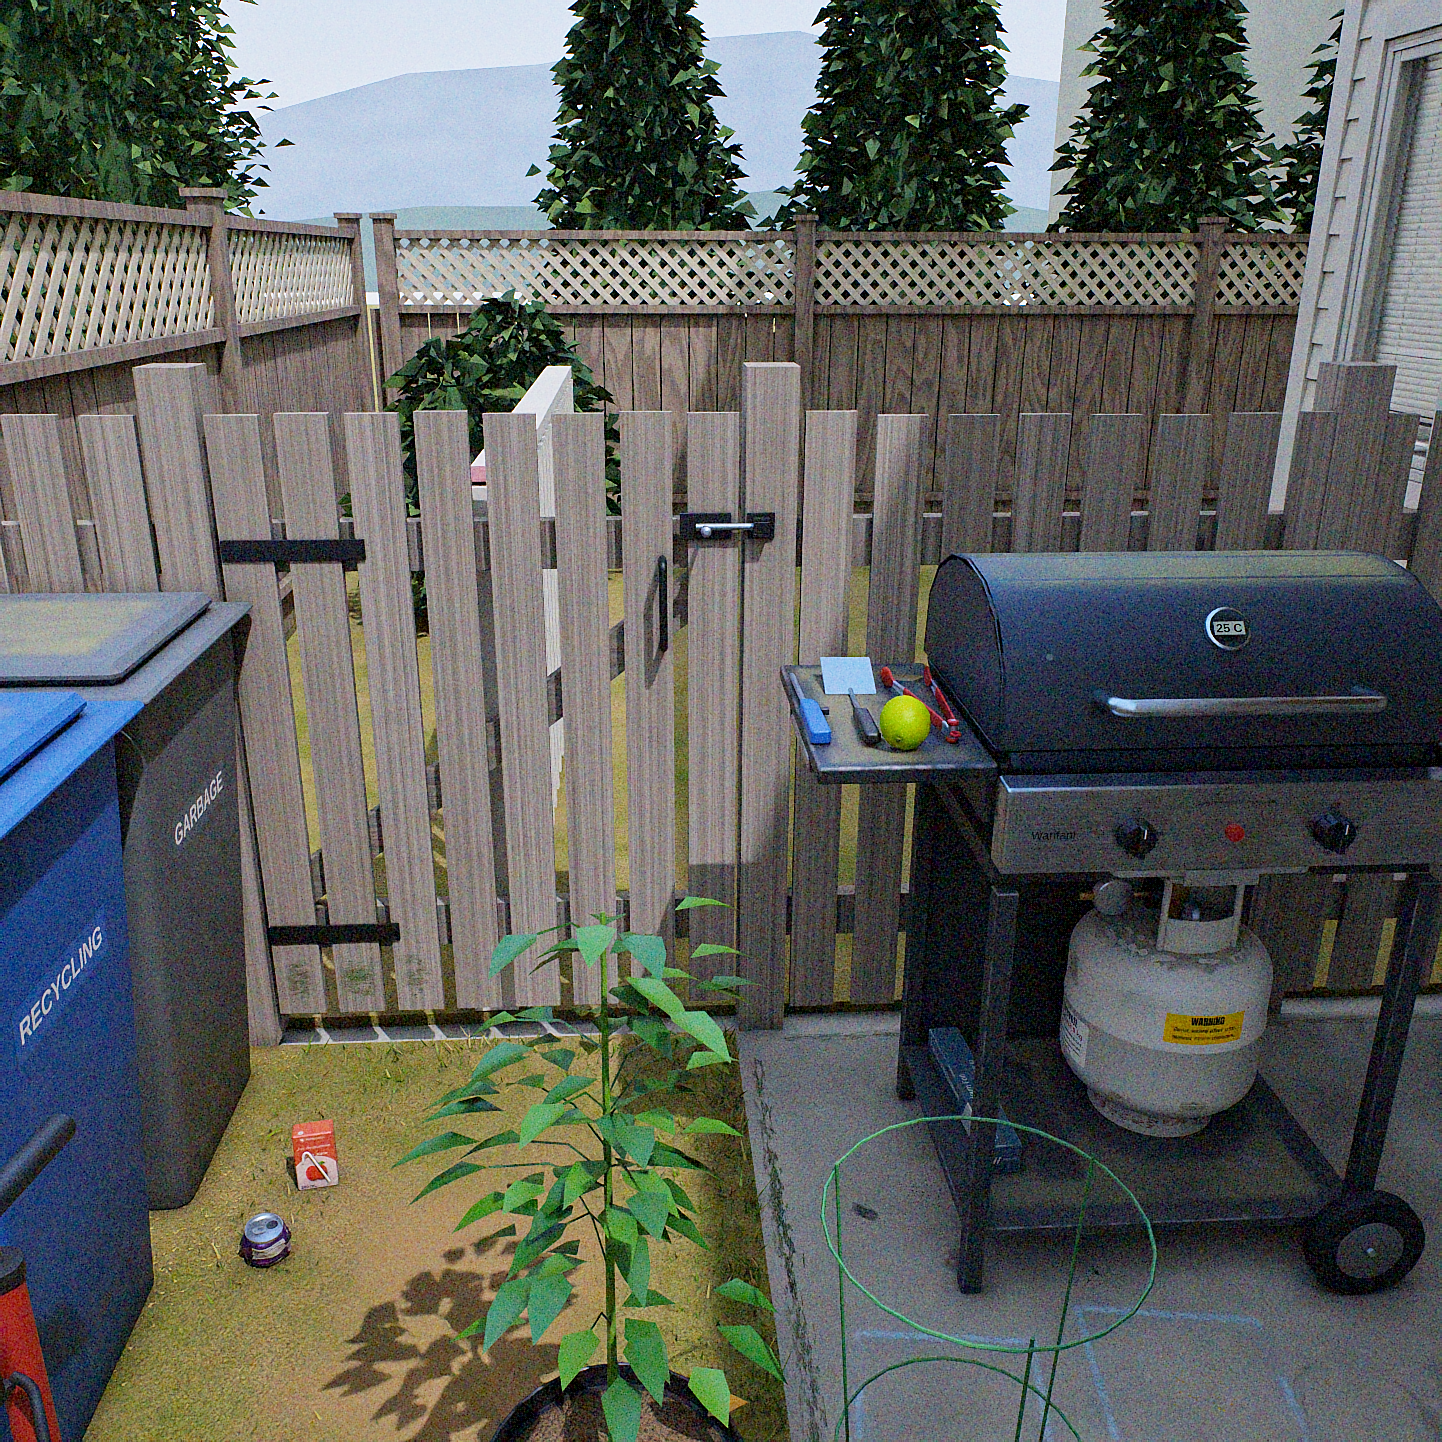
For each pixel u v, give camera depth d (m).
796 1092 2.331
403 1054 2.439
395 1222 2.013
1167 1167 1.964
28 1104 1.443
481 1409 1.685
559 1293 1.135
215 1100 2.154
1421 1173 2.129
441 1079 2.365
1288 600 1.683
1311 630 1.654
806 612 2.237
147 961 1.855
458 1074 2.379
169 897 1.884
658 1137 2.210
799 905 2.434
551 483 3.426
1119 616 1.649
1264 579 1.715
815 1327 1.818
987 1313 1.843
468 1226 2.004
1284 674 1.635
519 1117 2.261
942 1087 2.152
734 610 2.225
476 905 2.390
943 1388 1.720
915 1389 1.718
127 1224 1.767
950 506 2.188
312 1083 2.352
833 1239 1.981
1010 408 6.740
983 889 2.191
